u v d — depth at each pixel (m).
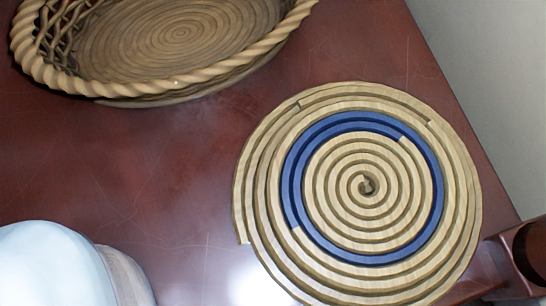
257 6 0.409
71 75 0.359
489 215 0.369
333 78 0.397
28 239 0.202
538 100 0.373
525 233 0.335
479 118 0.455
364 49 0.405
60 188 0.366
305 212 0.340
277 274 0.345
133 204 0.364
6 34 0.401
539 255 0.310
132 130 0.380
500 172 0.453
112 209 0.363
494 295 0.375
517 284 0.338
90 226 0.359
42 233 0.210
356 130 0.360
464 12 0.421
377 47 0.406
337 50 0.404
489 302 0.545
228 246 0.357
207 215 0.363
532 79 0.371
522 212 0.442
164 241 0.357
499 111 0.423
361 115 0.361
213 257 0.355
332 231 0.336
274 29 0.350
